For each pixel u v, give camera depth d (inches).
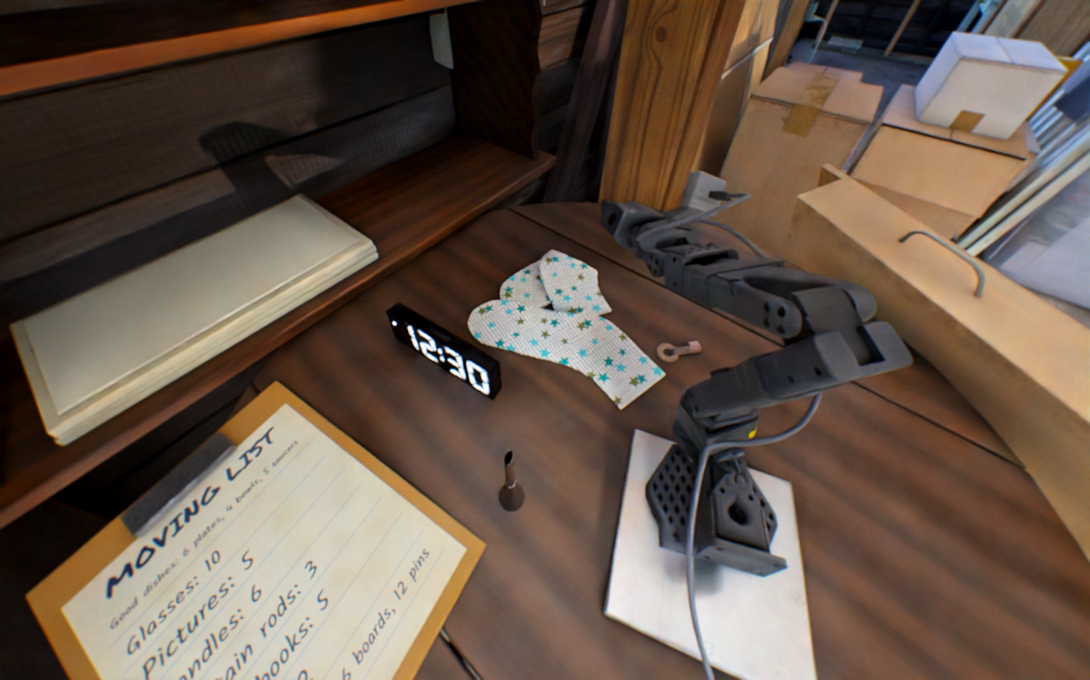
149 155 22.65
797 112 32.13
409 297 22.05
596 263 24.32
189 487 14.48
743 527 11.12
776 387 8.86
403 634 11.83
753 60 59.89
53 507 22.15
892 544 13.78
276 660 11.43
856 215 22.28
